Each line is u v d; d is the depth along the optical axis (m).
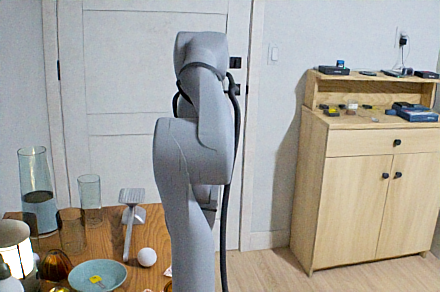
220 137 0.417
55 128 2.073
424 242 2.716
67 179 2.195
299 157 2.567
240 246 2.685
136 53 2.113
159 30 2.113
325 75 2.273
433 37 2.653
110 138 2.213
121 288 0.917
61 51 1.976
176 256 0.446
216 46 0.581
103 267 0.951
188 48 0.577
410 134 2.378
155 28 2.103
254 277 2.470
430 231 2.700
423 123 2.365
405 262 2.739
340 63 2.343
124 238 1.101
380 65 2.595
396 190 2.483
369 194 2.425
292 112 2.507
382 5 2.462
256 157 2.528
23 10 1.498
